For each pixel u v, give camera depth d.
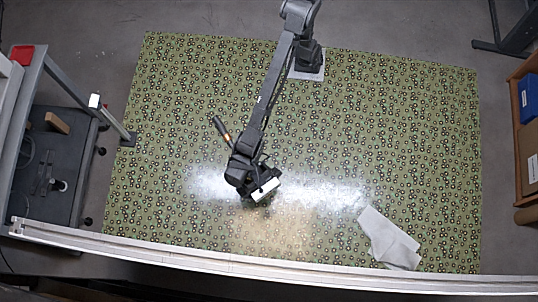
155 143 1.554
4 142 1.416
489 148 2.309
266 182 1.249
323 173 1.520
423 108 1.588
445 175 1.515
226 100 1.598
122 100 2.398
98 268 2.137
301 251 1.446
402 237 1.453
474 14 2.565
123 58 2.474
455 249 1.440
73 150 2.092
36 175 2.056
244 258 0.870
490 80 2.430
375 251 1.431
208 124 1.572
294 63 1.629
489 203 2.220
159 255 0.872
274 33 2.509
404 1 2.581
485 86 2.418
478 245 1.442
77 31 2.537
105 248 0.874
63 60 2.480
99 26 2.543
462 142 1.550
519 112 2.297
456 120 1.574
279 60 1.120
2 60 1.315
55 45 2.513
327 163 1.530
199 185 1.510
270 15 2.545
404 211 1.480
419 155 1.537
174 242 1.455
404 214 1.477
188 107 1.592
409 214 1.477
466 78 1.625
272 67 1.130
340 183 1.510
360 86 1.612
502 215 2.200
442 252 1.438
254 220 1.476
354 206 1.487
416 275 0.856
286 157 1.537
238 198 1.497
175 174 1.522
